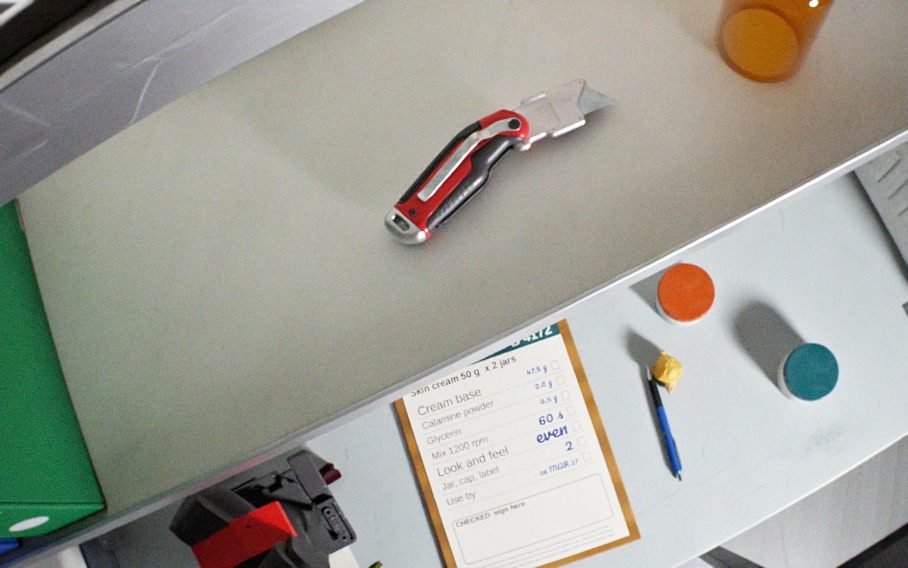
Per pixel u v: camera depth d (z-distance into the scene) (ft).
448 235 1.743
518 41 1.825
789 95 1.708
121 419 1.754
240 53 0.478
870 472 5.615
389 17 1.886
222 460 1.701
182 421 1.733
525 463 3.130
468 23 1.853
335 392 1.701
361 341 1.718
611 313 3.233
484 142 1.706
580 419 3.138
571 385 3.173
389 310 1.724
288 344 1.738
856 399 3.010
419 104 1.822
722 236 1.716
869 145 1.657
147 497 1.705
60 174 1.926
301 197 1.811
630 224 1.694
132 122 0.488
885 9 1.722
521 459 3.135
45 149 0.466
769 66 1.730
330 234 1.781
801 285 3.146
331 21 1.906
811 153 1.672
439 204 1.694
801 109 1.697
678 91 1.746
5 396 1.513
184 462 1.711
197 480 1.678
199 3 0.419
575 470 3.097
